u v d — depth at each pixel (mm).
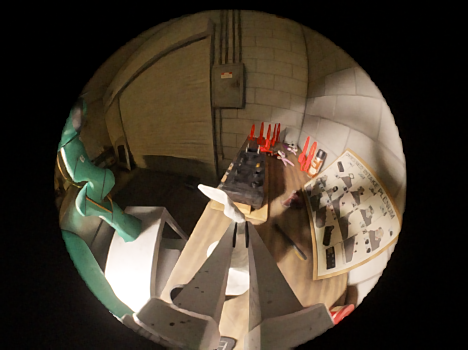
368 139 131
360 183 164
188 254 251
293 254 241
